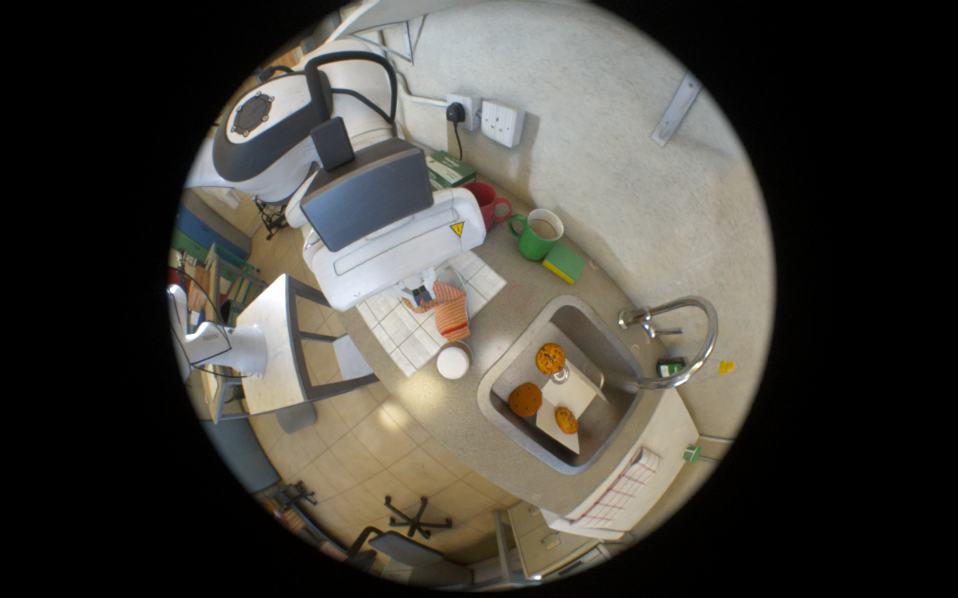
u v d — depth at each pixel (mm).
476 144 422
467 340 357
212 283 436
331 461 795
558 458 264
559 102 196
